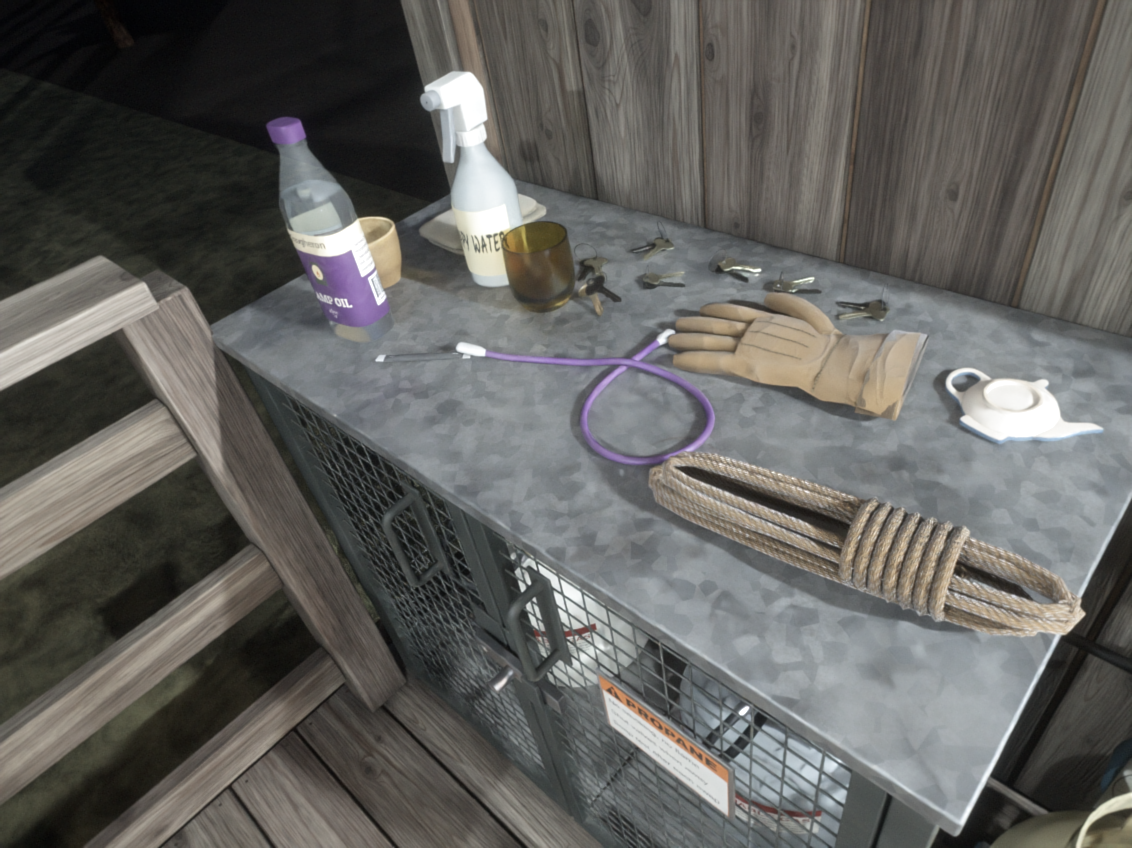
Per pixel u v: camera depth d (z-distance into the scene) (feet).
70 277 2.943
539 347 2.742
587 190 3.617
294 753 4.765
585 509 2.119
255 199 11.980
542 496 2.181
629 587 1.900
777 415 2.289
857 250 2.807
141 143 15.130
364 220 3.263
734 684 1.699
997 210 2.385
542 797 4.336
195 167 13.556
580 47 3.137
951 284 2.632
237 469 3.490
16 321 2.726
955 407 2.203
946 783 1.452
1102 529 1.823
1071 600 1.521
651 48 2.909
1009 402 2.111
